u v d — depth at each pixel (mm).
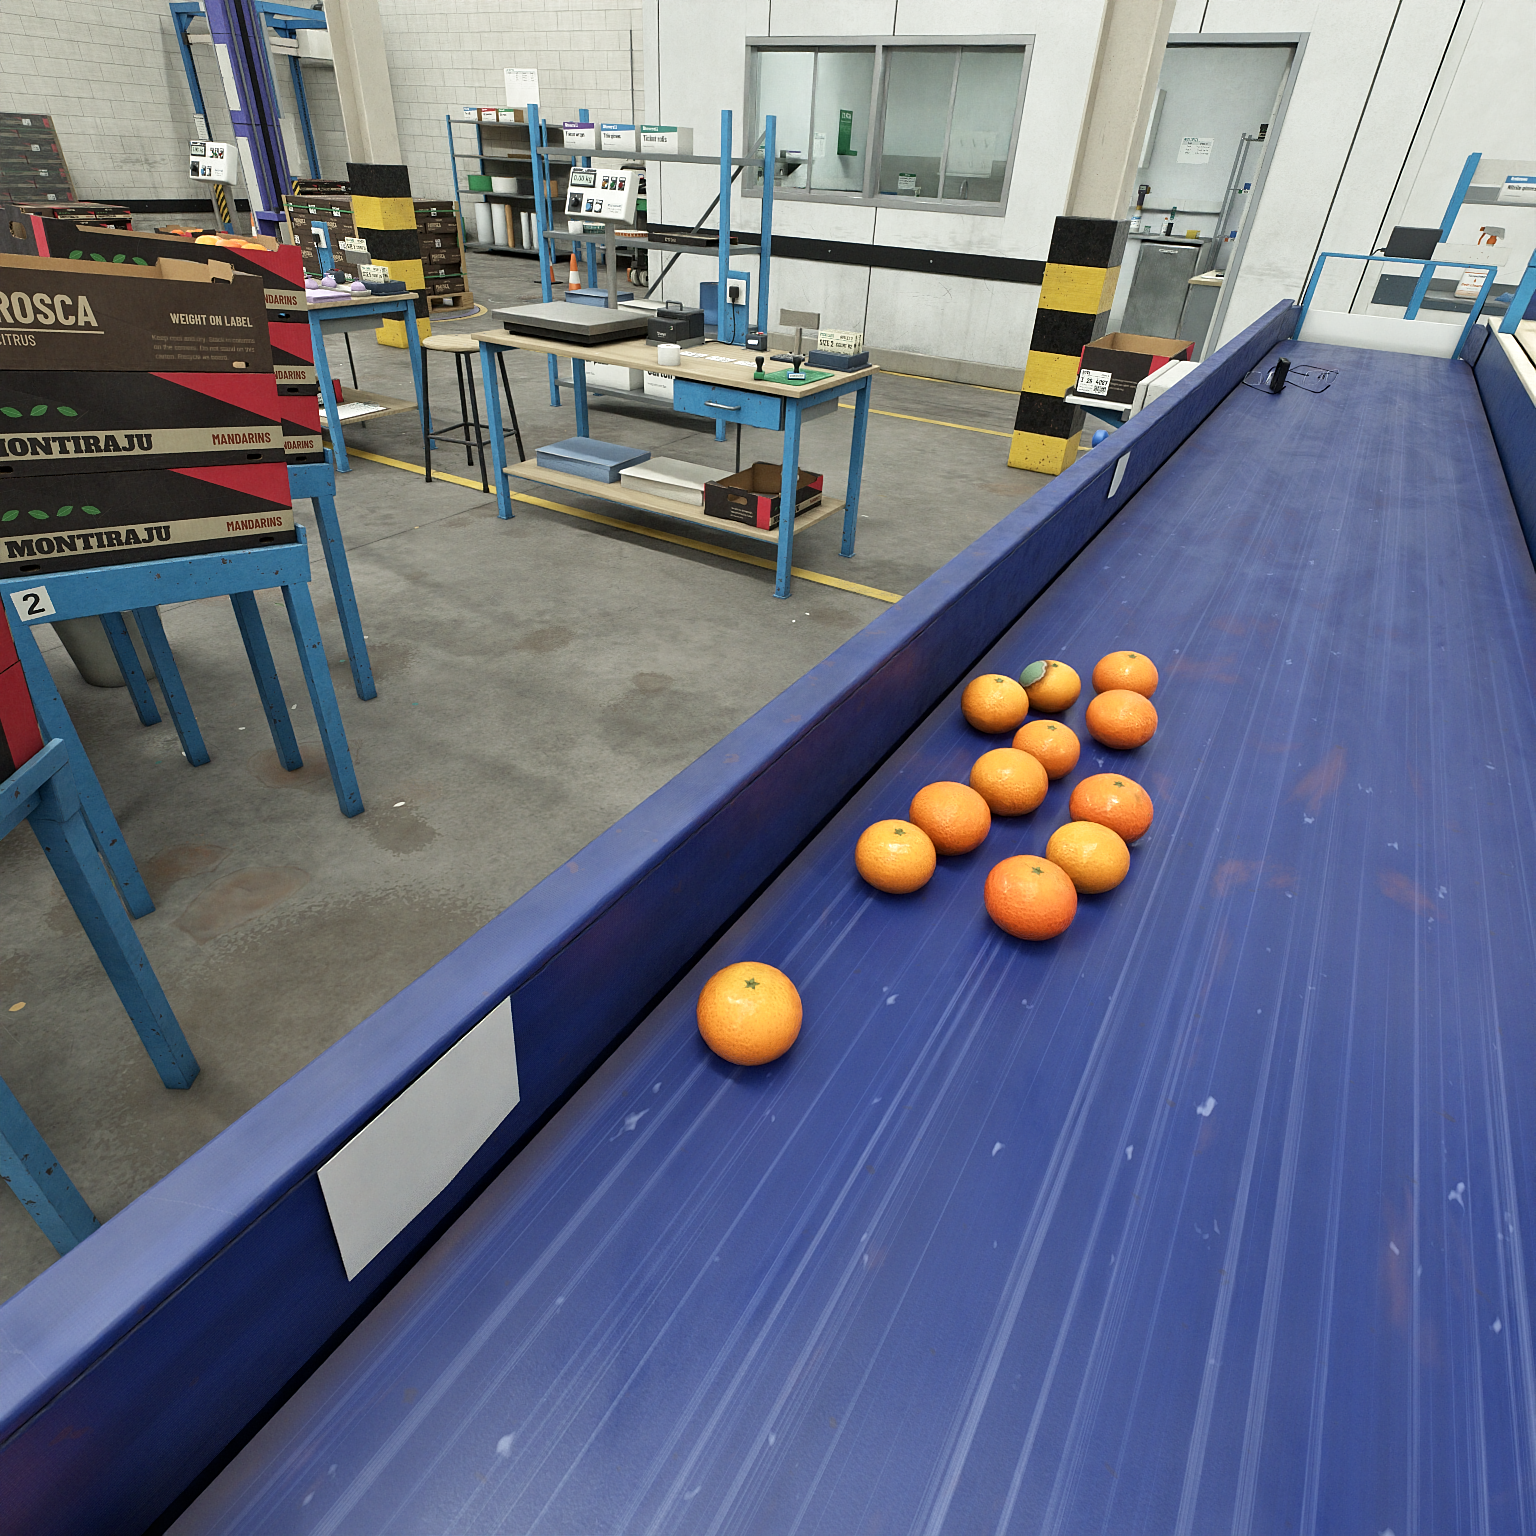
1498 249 2625
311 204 7855
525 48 12084
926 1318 388
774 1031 467
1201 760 773
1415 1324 395
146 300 1501
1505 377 2039
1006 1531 329
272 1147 321
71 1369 264
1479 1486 347
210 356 1604
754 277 7499
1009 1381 369
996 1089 486
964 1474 342
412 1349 369
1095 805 645
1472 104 4973
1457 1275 414
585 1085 476
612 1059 491
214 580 1738
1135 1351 381
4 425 1421
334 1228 342
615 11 11249
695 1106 469
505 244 13228
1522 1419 367
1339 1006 547
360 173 6494
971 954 569
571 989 440
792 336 7502
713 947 564
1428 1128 479
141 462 1582
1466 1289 409
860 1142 456
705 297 5133
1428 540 1293
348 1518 323
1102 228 4321
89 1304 276
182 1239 293
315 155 14382
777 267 7360
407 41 12960
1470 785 760
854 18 6270
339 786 2143
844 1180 439
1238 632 997
